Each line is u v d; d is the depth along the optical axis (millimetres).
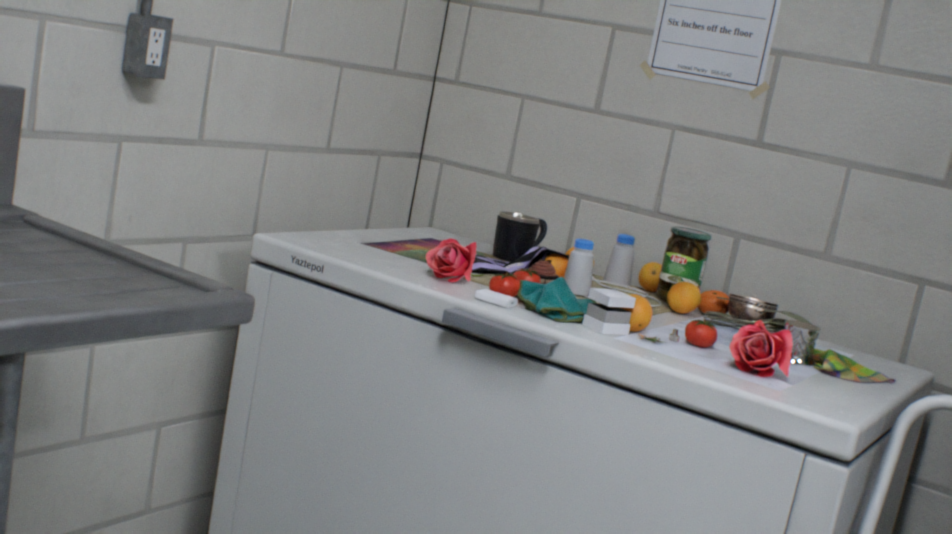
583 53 2665
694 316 2289
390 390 2119
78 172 2044
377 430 2140
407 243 2504
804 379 1902
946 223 2240
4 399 1351
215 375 2489
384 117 2766
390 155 2827
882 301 2315
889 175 2298
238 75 2317
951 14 2216
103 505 2300
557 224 2725
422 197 2938
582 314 2024
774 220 2432
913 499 2295
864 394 1875
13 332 1263
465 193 2865
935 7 2232
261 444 2307
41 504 2161
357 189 2748
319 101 2548
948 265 2241
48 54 1926
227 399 2543
